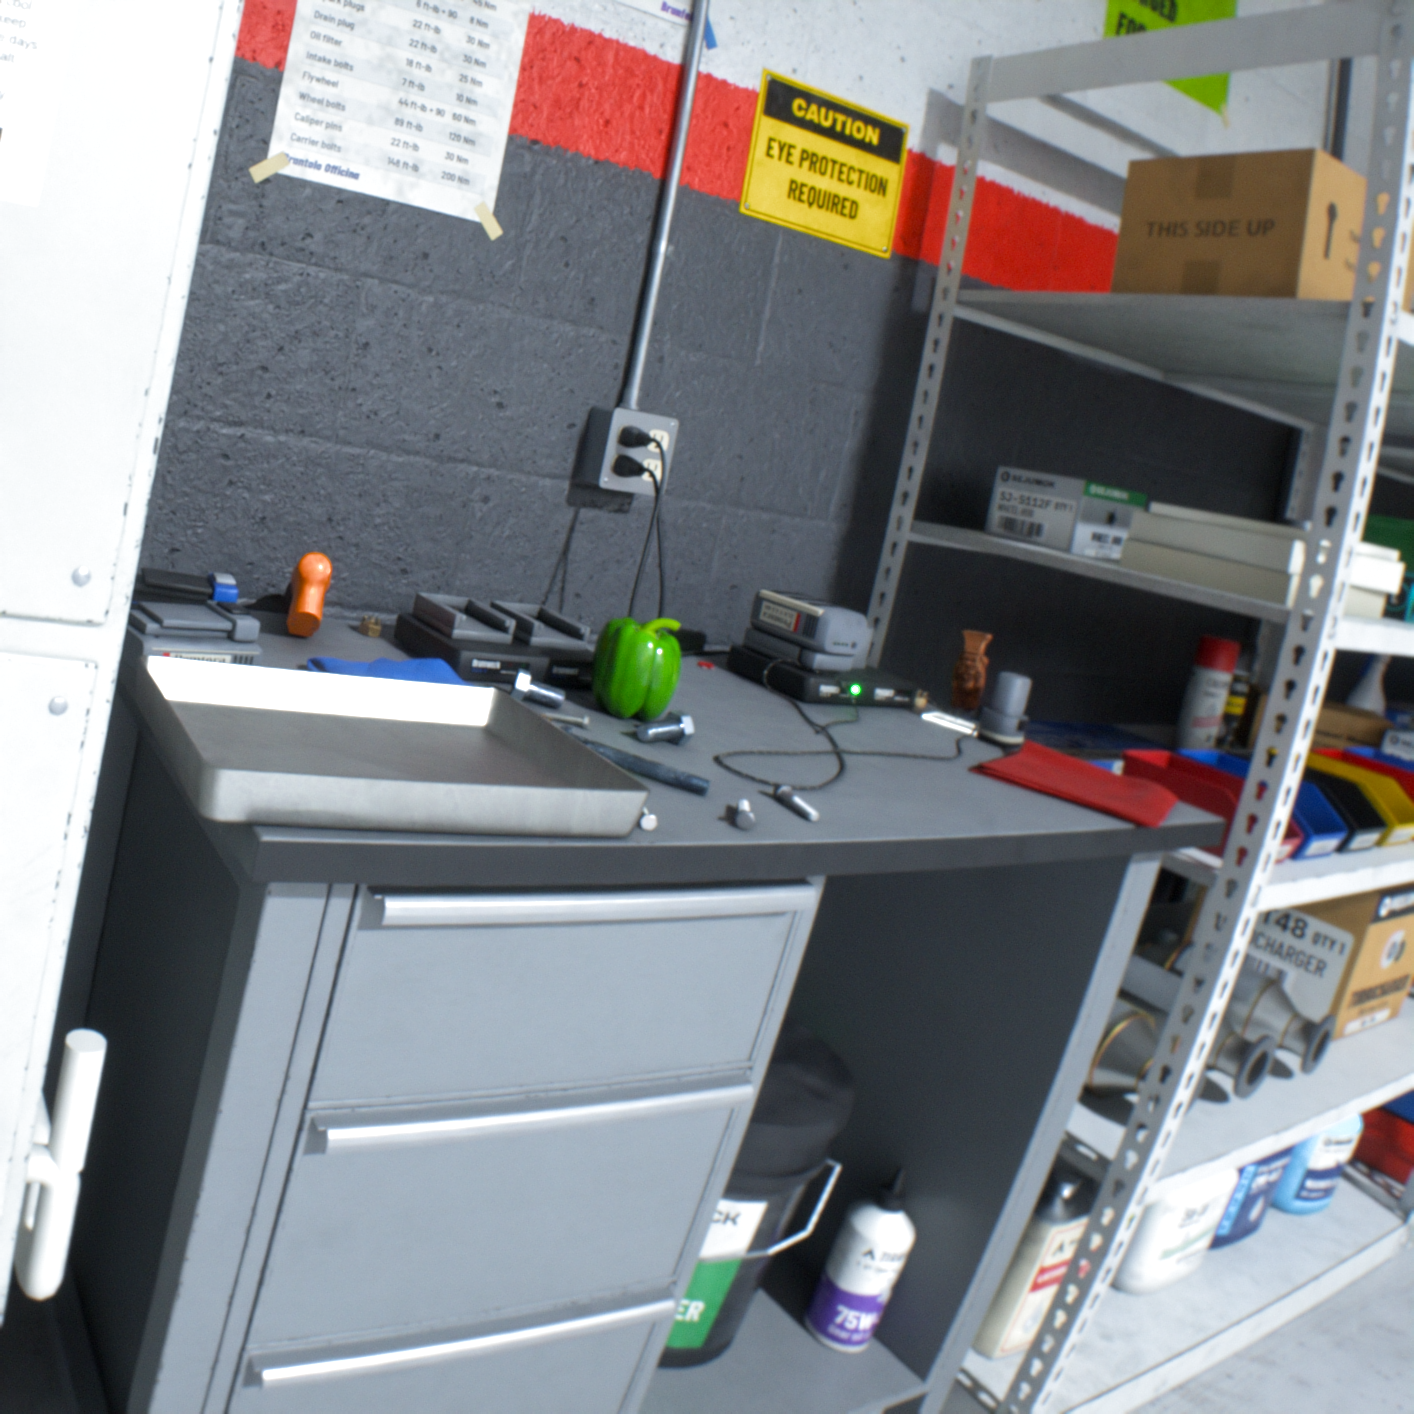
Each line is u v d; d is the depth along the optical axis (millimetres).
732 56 1489
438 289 1393
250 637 1011
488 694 983
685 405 1523
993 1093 1111
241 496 1347
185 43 559
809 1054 1188
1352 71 1993
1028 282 1711
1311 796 1189
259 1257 767
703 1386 1067
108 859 1230
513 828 744
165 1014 1006
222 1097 742
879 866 849
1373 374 982
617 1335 893
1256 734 1709
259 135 1306
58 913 596
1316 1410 1111
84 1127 711
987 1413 1097
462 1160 810
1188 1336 1206
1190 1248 1303
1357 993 1393
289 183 1322
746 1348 1128
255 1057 744
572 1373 884
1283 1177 1487
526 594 1479
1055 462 1777
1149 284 1308
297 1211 772
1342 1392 1137
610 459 1432
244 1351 777
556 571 1489
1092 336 1551
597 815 759
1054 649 1832
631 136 1453
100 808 1221
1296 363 1356
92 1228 1103
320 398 1363
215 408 1326
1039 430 1755
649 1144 868
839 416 1611
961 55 1619
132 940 1134
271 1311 777
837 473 1622
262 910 734
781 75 1515
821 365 1590
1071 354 1763
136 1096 1043
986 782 1058
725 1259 1039
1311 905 1462
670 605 1553
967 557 1731
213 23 562
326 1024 758
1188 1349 1184
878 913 1318
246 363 1331
